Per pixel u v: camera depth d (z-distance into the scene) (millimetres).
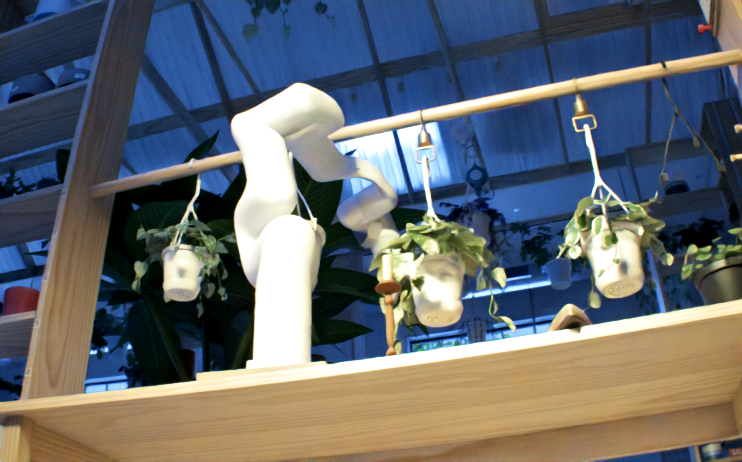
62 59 2332
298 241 1287
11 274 5161
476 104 1615
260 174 1352
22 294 1701
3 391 4511
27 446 1207
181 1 4069
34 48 2281
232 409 1178
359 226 1738
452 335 10536
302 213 2308
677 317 947
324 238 1595
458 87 3564
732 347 1026
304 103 1432
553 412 1242
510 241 9872
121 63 2103
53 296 1639
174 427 1262
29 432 1219
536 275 9713
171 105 3608
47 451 1267
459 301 1409
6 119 2054
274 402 1150
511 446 1340
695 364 1077
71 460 1327
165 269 1622
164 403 1151
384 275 1167
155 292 2350
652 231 1390
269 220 1371
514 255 10199
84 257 1784
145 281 2314
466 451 1361
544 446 1322
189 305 2653
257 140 1380
